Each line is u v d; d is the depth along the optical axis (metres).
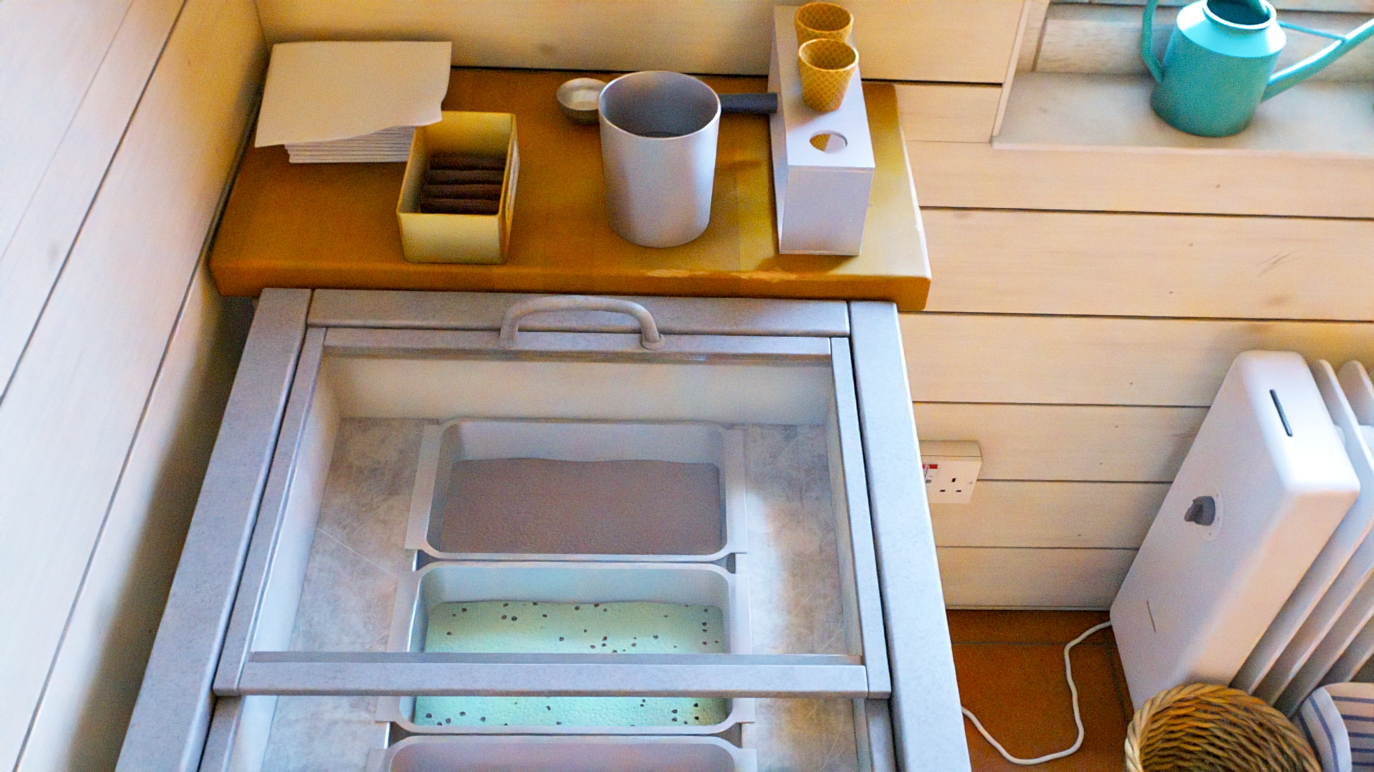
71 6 0.822
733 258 1.083
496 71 1.254
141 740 0.795
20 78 0.757
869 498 0.961
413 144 1.078
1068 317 1.529
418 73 1.163
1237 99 1.305
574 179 1.141
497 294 1.070
